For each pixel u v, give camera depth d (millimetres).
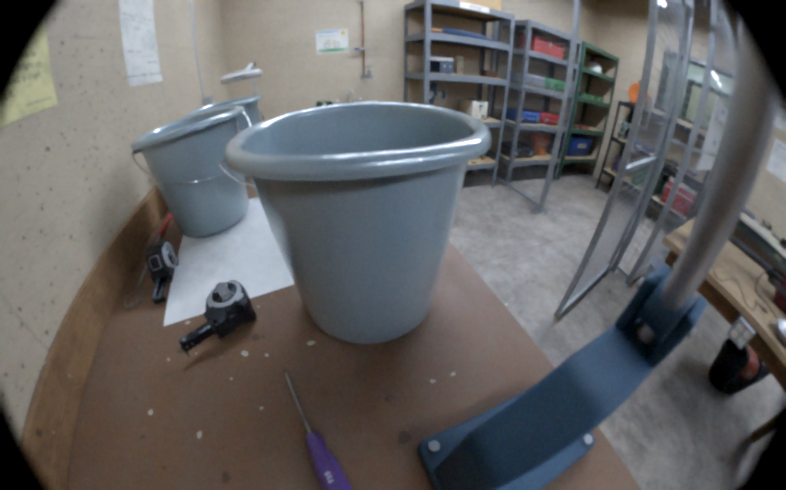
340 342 374
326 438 267
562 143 2924
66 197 289
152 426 238
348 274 266
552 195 2828
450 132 334
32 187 195
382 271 268
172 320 385
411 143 396
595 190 3048
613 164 3085
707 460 568
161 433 235
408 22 2001
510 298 1630
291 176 177
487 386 316
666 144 1133
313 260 261
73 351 245
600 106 2969
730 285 582
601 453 221
